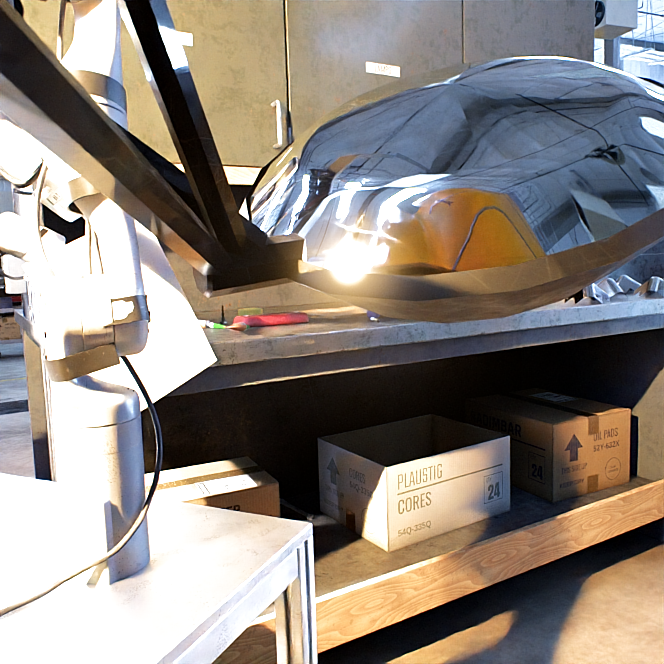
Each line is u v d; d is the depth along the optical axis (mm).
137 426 695
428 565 1533
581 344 2376
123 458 675
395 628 1711
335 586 1528
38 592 643
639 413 2191
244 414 2007
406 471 1704
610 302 1764
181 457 1911
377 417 2276
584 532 1834
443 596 1567
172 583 668
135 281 672
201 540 770
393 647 1628
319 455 1963
